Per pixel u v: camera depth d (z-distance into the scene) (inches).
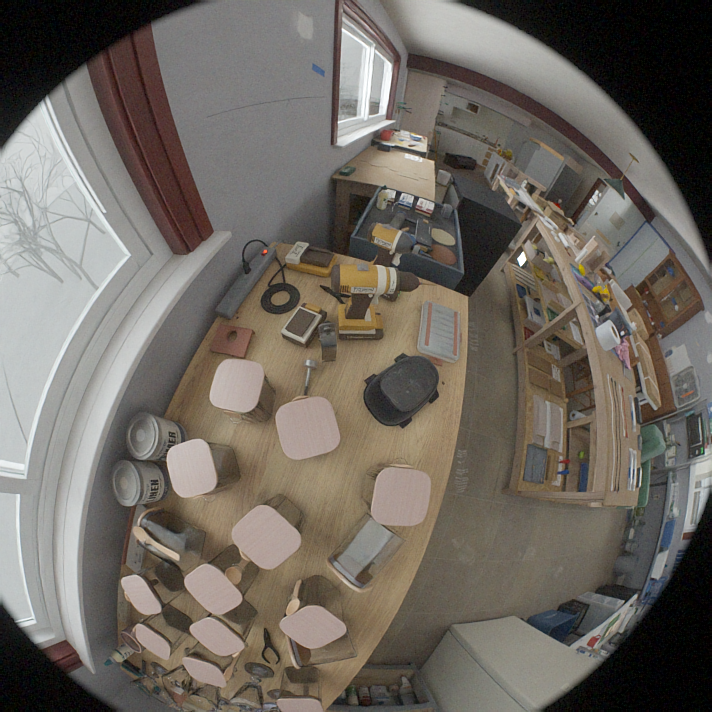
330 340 19.65
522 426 48.53
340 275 15.77
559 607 23.89
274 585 14.68
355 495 18.13
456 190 44.35
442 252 28.93
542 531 40.21
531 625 21.51
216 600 9.97
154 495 15.01
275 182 24.83
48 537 6.33
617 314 23.56
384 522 12.78
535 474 41.69
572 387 58.23
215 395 15.75
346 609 13.79
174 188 11.90
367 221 31.18
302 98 16.81
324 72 14.80
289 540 12.27
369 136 51.57
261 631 12.30
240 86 8.90
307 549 16.23
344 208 48.72
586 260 35.39
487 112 92.42
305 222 40.42
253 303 25.33
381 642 31.27
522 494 38.37
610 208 45.55
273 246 27.82
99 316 12.53
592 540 33.52
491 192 44.86
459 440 52.34
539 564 35.60
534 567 35.55
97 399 12.28
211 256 18.06
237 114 11.75
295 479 18.58
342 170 40.10
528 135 88.92
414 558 15.75
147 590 9.27
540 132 74.73
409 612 35.17
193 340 23.68
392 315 24.96
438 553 41.60
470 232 48.03
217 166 14.73
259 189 22.69
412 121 86.90
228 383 16.11
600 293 31.06
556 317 41.78
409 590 37.98
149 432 14.91
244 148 16.05
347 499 18.00
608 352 25.35
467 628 27.63
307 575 15.23
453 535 43.19
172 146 8.78
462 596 35.63
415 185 40.67
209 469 13.78
